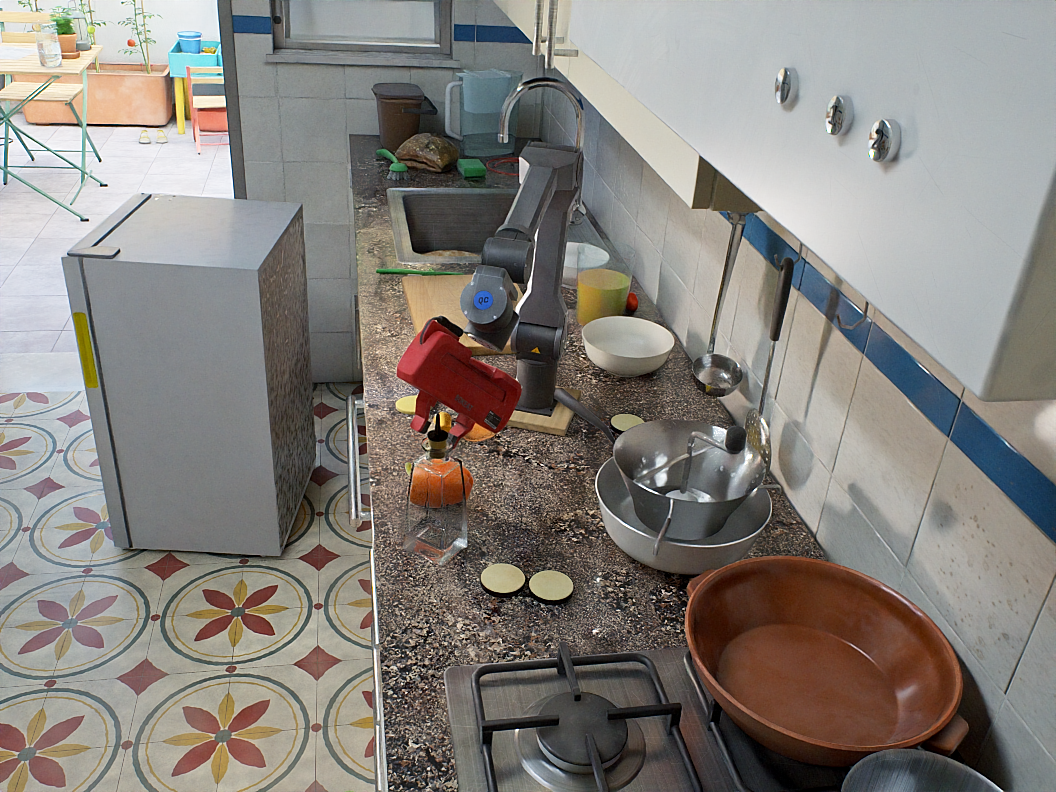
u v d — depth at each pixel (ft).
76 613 7.990
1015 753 3.238
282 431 8.484
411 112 9.459
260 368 7.761
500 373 4.113
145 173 17.972
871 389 4.058
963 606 3.490
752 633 3.706
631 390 5.705
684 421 4.474
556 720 3.317
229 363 7.742
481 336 3.994
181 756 6.838
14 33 16.915
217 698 7.312
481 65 10.096
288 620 8.081
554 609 4.021
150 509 8.459
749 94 1.476
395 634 3.835
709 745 3.432
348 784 6.728
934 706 3.267
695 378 5.254
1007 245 0.913
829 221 1.246
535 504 4.654
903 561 3.862
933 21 1.015
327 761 6.883
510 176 9.226
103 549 8.708
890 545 3.951
